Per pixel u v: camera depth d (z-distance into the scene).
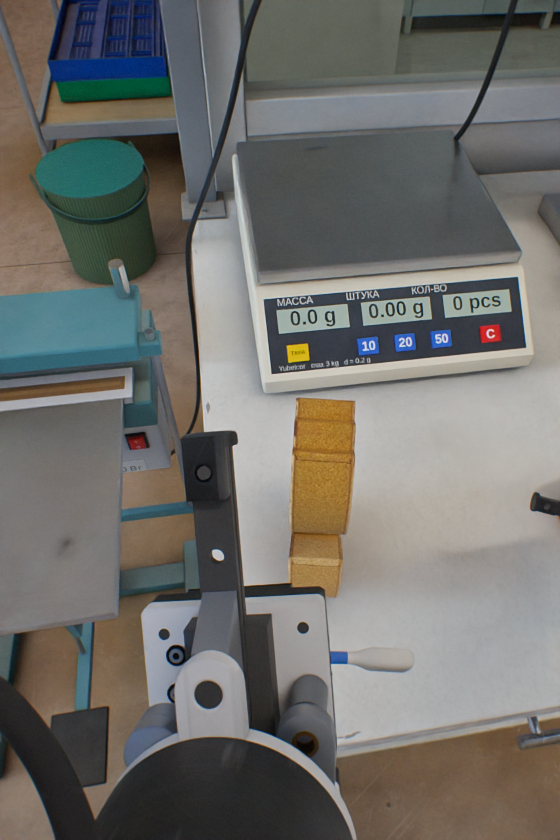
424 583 0.533
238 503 0.575
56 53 2.230
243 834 0.100
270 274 0.621
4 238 2.138
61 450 0.640
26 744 0.103
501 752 1.209
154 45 2.242
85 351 0.631
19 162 2.431
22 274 2.026
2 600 0.542
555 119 0.907
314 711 0.134
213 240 0.814
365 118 0.850
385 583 0.531
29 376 0.716
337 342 0.637
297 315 0.633
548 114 0.890
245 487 0.586
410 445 0.621
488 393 0.666
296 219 0.674
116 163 1.841
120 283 0.657
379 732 0.460
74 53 2.231
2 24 1.837
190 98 0.744
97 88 2.199
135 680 1.270
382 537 0.558
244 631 0.142
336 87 0.834
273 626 0.150
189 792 0.108
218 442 0.133
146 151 2.507
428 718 0.467
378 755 1.199
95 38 2.248
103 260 1.926
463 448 0.621
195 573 1.378
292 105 0.819
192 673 0.124
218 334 0.708
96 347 0.631
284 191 0.706
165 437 0.877
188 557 1.401
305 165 0.741
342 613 0.514
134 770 0.123
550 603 0.525
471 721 0.469
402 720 0.466
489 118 0.880
